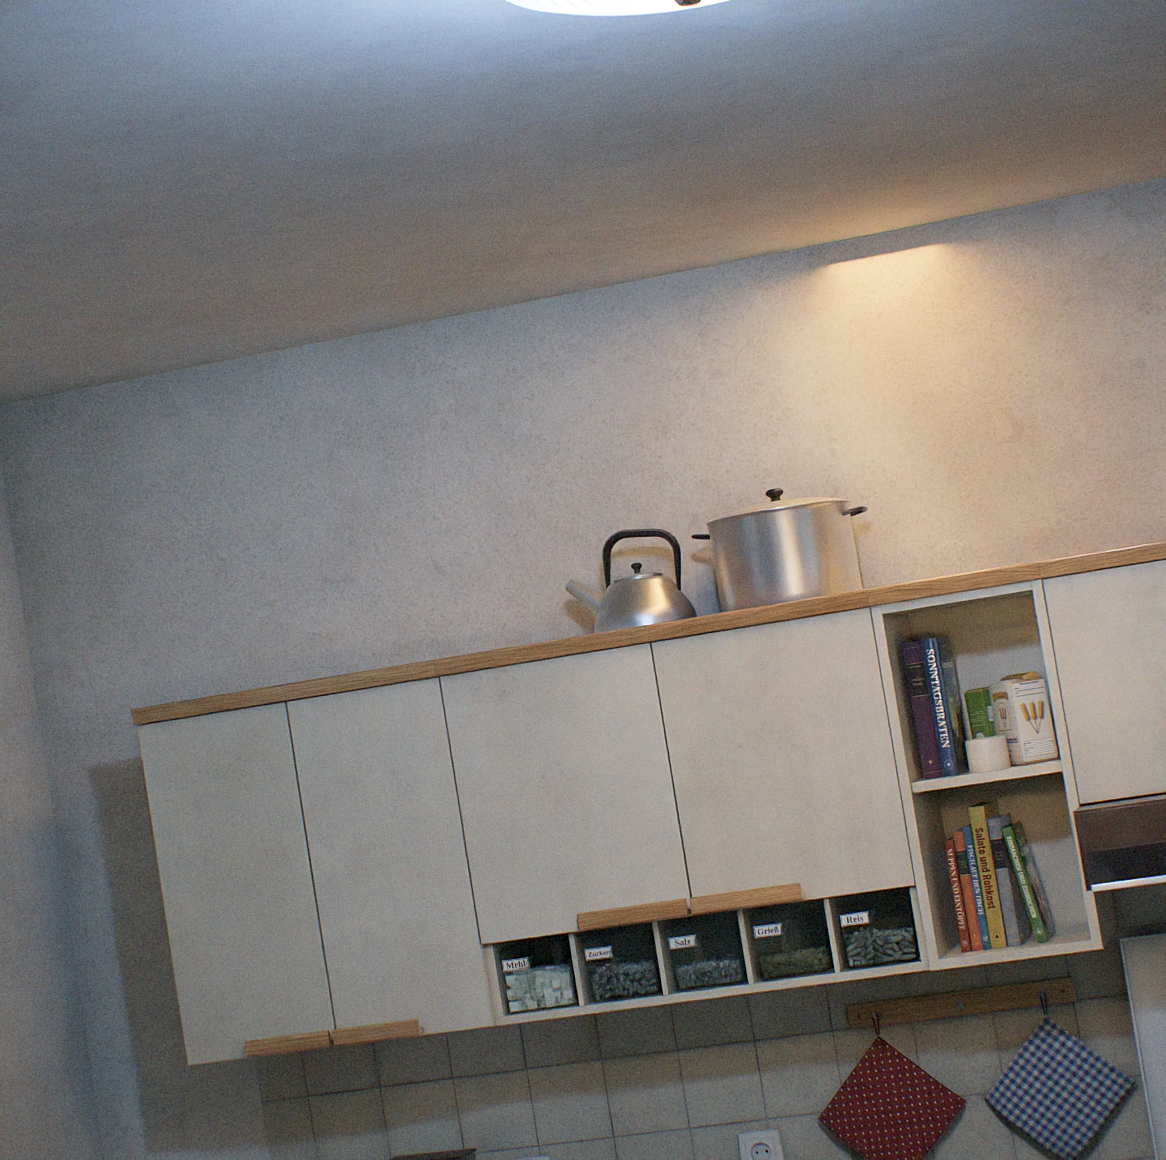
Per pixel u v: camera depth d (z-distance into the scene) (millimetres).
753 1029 5450
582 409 5551
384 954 5293
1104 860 4824
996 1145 5331
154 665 5772
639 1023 5507
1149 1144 5260
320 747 5330
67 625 5821
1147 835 4806
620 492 5530
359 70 3525
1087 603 4974
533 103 3856
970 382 5361
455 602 5612
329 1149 5664
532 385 5578
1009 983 5328
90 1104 5769
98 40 3202
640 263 5332
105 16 3109
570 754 5207
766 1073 5443
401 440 5645
